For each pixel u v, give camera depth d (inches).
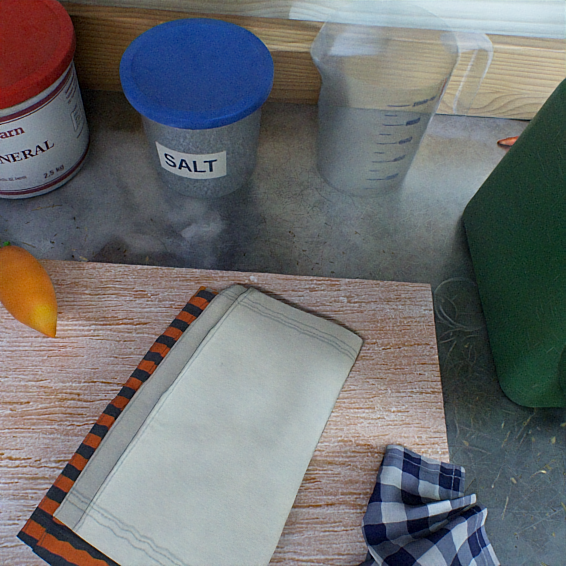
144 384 17.35
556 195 15.92
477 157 23.81
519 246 17.66
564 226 15.46
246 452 16.36
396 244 21.29
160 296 19.58
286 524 16.01
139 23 21.90
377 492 15.73
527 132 17.66
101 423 17.03
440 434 17.57
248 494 15.74
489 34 22.40
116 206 21.55
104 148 23.03
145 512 15.40
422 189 22.75
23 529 15.53
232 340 18.14
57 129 19.84
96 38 22.53
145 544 14.99
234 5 22.04
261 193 22.23
